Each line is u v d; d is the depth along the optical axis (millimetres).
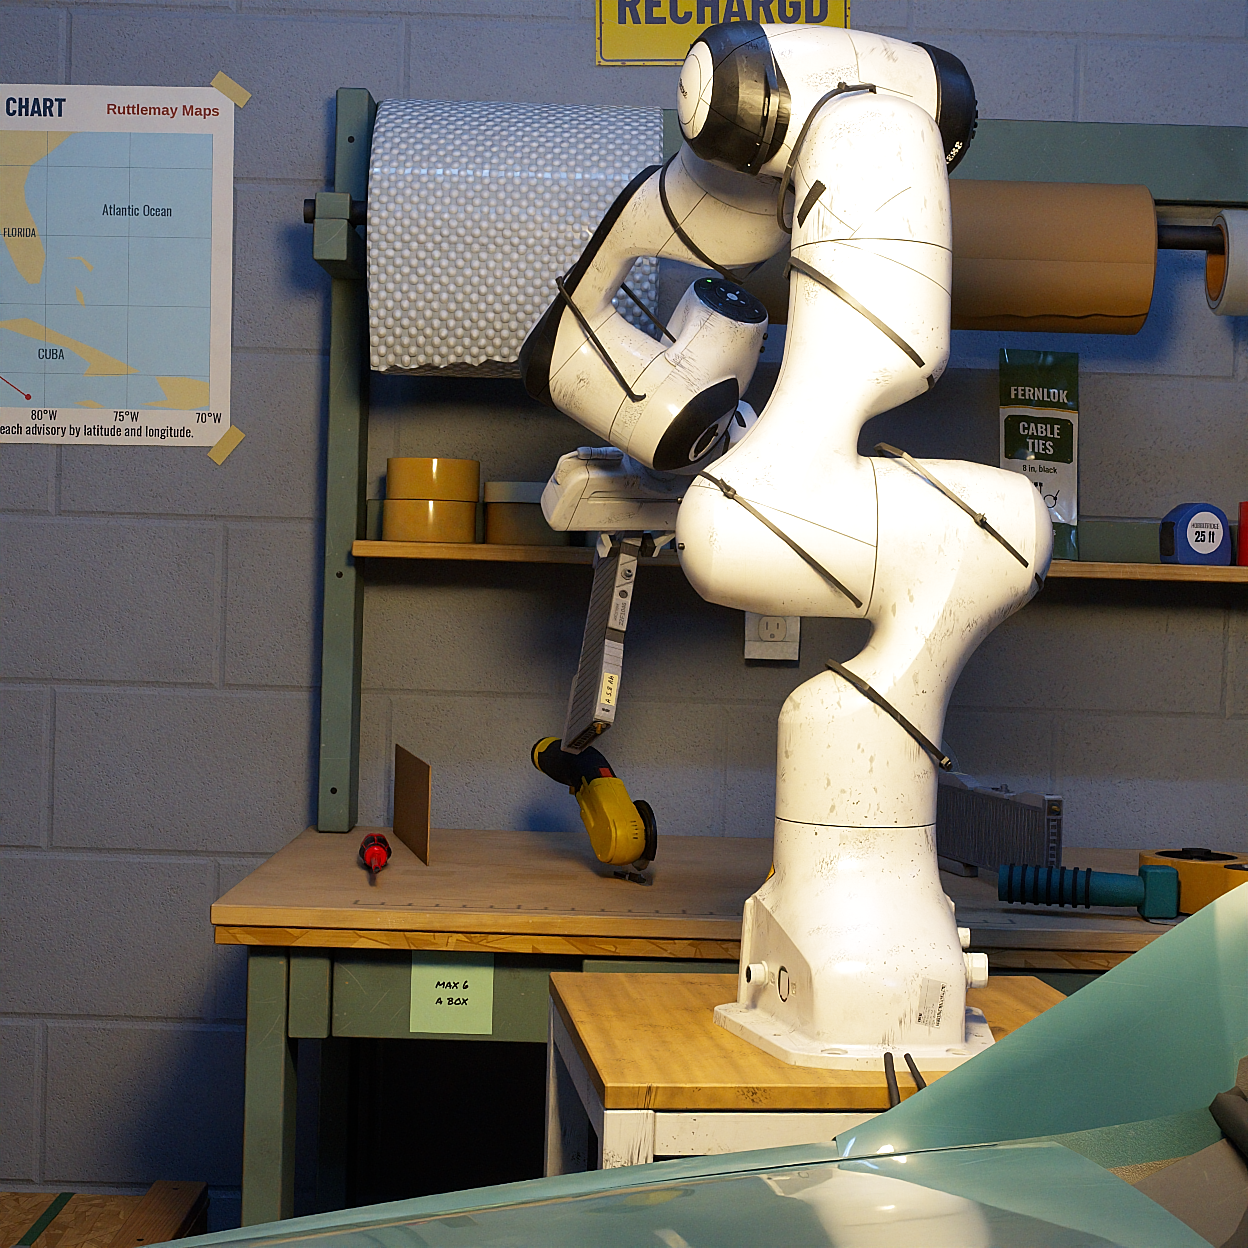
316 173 2781
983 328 2541
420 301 2412
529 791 2800
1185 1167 959
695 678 2797
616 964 2121
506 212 2400
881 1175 964
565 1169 1729
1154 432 2790
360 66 2778
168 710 2797
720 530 1528
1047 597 2795
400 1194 2813
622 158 2417
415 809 2511
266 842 2801
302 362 2787
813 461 1526
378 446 2789
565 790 2800
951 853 2481
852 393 1528
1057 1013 1042
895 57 1635
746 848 2655
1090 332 2547
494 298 2411
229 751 2798
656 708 2798
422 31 2778
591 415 1971
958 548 1530
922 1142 1044
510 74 2779
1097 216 2476
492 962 2148
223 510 2791
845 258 1536
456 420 2789
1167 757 2799
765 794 2800
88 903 2802
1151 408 2789
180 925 2803
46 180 2779
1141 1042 1026
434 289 2409
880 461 1561
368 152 2670
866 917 1494
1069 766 2799
